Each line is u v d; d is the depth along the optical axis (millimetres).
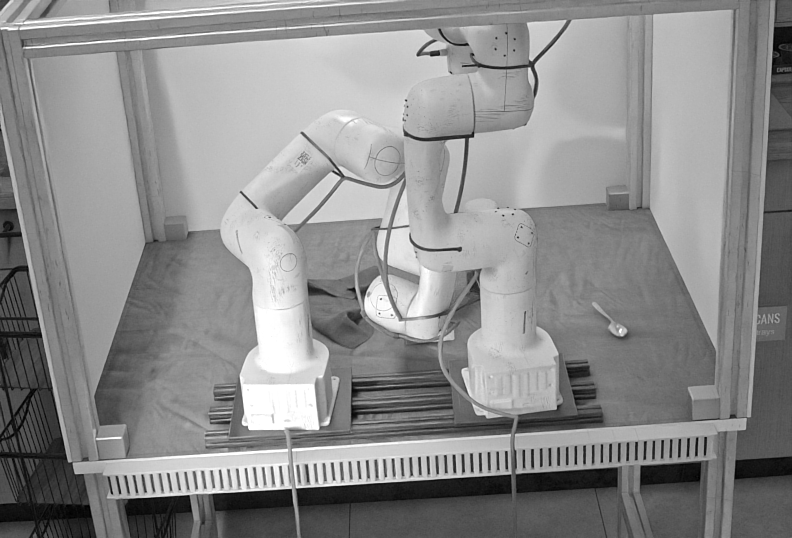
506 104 1778
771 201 2876
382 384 2073
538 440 1932
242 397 2032
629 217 2580
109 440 1937
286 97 2539
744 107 1737
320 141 1980
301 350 1942
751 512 3150
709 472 1994
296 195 2005
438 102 1770
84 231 2122
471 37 1774
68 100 2070
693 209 2215
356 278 2035
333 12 1671
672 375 2059
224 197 2624
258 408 1932
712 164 2057
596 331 2196
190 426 2018
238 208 1955
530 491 3279
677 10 1679
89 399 1918
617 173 2621
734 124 1747
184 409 2062
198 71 2513
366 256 2501
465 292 1967
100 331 2188
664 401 1996
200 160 2590
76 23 1671
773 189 2864
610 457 1934
